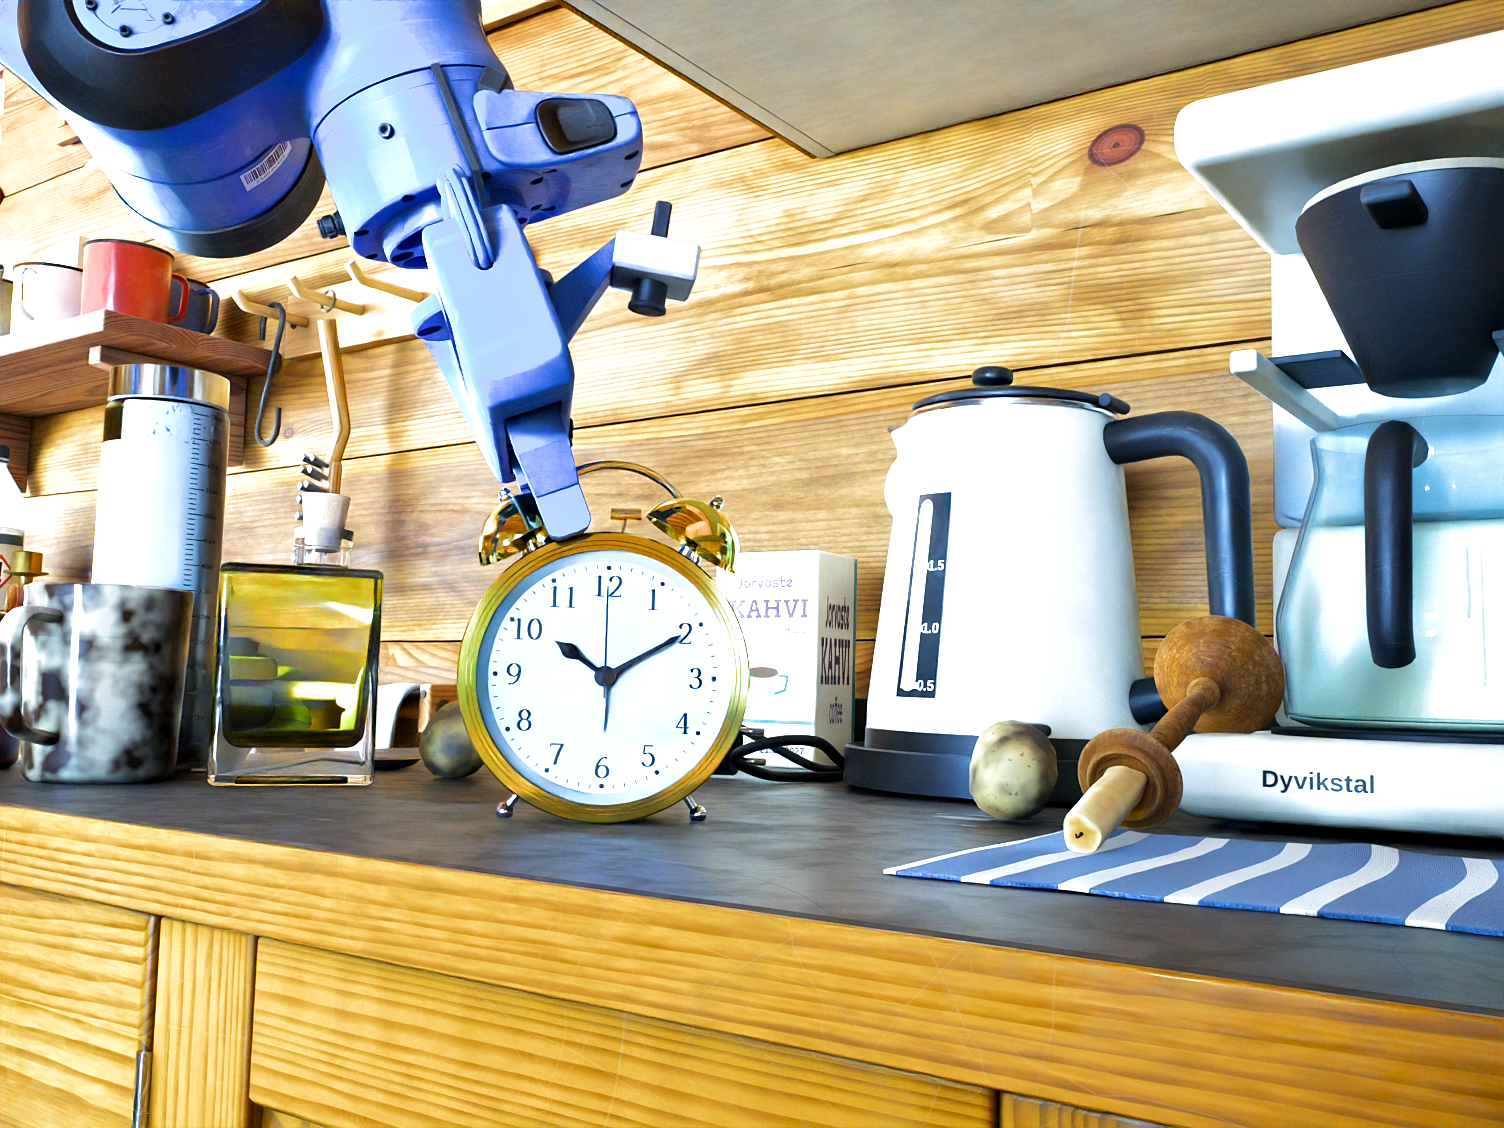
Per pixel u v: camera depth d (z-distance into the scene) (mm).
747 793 722
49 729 677
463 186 473
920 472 755
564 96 553
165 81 509
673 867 420
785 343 1112
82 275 1492
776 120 1032
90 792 633
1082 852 474
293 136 578
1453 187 579
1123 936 318
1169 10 853
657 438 1184
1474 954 306
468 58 545
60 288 1474
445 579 1326
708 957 348
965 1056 304
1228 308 905
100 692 680
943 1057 308
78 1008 528
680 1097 357
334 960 443
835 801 684
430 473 1352
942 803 687
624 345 1215
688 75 960
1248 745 577
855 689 1045
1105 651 715
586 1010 379
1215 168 632
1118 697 716
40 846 543
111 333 1355
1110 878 406
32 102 1910
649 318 1201
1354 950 307
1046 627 706
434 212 542
